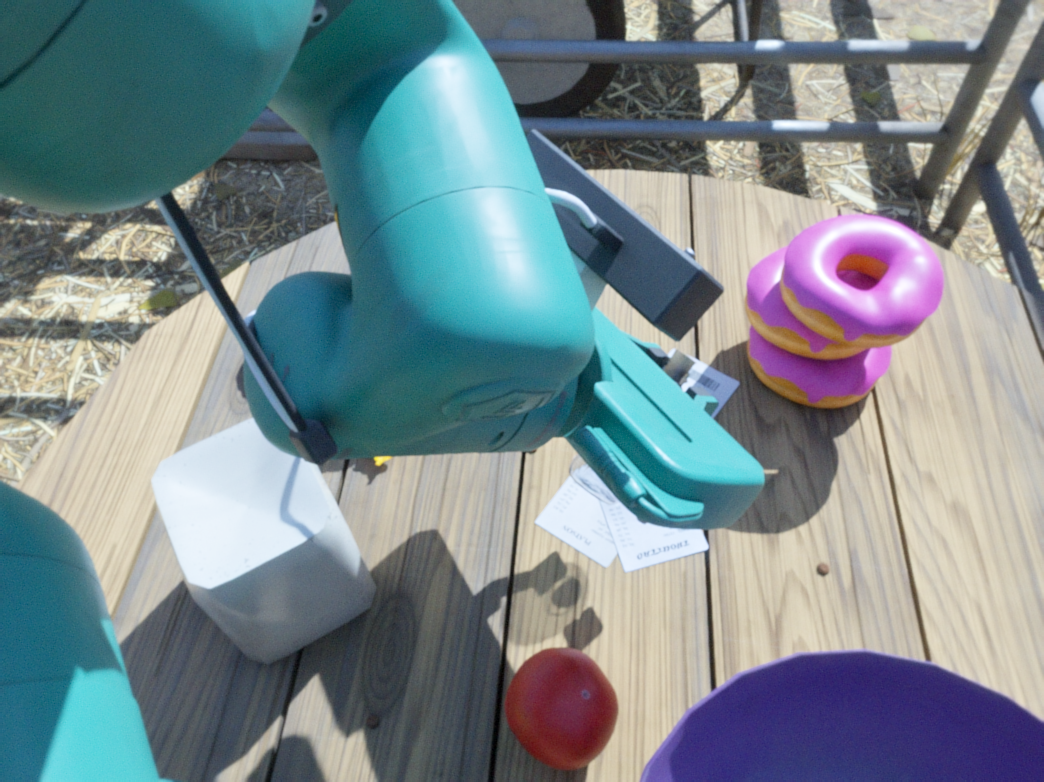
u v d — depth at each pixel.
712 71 1.896
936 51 1.378
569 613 0.527
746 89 1.851
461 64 0.281
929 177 1.579
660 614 0.524
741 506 0.402
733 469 0.388
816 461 0.584
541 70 1.694
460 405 0.260
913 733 0.454
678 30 1.998
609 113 1.823
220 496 0.473
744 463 0.400
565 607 0.529
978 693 0.420
